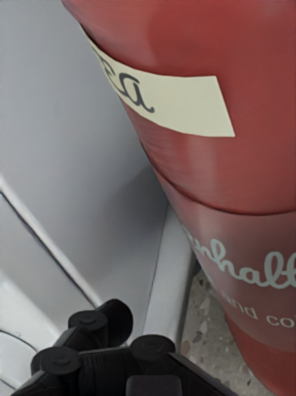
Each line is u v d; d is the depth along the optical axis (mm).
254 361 266
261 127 125
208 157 141
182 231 440
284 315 193
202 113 128
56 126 303
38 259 286
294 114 121
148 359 181
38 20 290
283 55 110
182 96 127
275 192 142
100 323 231
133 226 384
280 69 112
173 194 177
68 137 314
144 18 110
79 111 325
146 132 157
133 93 141
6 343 326
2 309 296
